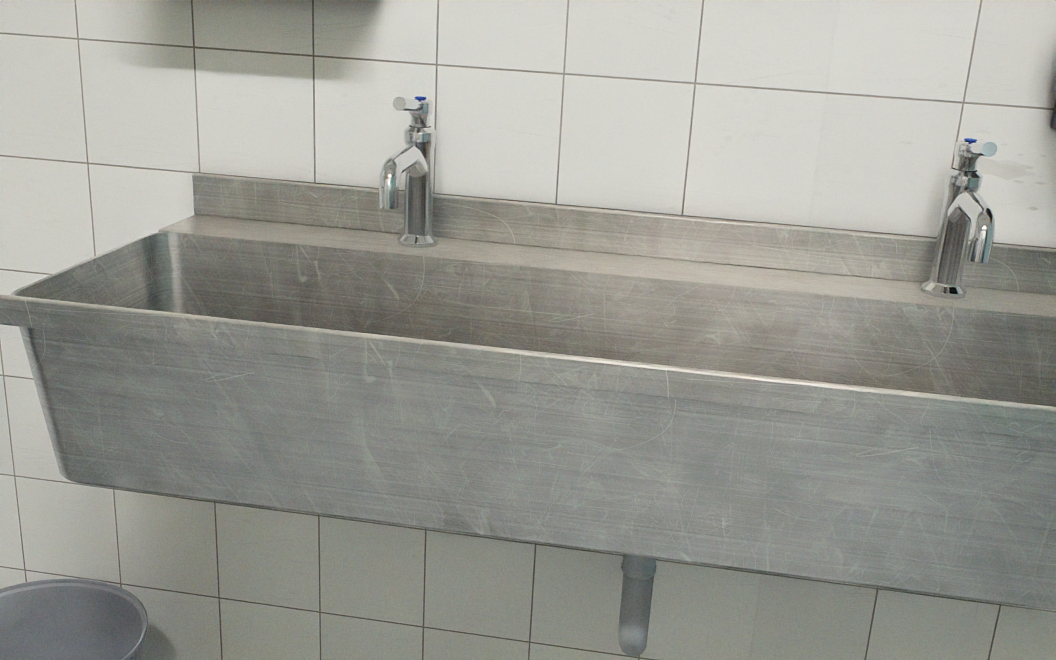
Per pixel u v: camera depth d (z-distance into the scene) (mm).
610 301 1192
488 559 1440
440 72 1251
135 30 1293
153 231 1370
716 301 1174
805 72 1188
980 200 1071
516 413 938
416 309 1227
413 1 1231
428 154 1222
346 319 1243
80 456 1035
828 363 1170
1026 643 1354
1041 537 904
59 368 997
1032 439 870
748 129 1216
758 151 1222
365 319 1239
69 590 1479
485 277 1208
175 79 1304
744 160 1227
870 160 1205
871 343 1158
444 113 1265
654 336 1192
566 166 1261
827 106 1195
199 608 1539
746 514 941
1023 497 892
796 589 1382
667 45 1202
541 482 962
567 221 1269
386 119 1278
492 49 1234
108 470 1036
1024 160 1180
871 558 938
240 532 1488
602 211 1259
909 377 1160
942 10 1147
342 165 1304
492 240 1291
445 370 925
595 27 1208
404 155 1147
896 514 917
